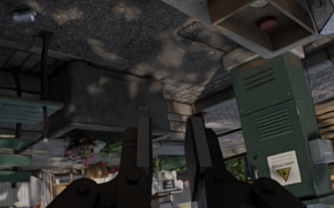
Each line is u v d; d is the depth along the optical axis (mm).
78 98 2111
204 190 121
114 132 2405
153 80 2691
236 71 2419
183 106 3509
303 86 2258
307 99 2235
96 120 2150
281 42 629
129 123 2342
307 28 557
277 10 564
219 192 118
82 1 1640
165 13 1854
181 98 3386
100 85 2278
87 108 2133
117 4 1710
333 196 2001
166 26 1993
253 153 2220
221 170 128
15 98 1610
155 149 3198
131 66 2482
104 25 1889
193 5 531
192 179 141
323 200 1860
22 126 2206
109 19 1836
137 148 139
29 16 1598
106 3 1687
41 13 1680
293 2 539
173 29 2039
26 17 1598
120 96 2375
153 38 2116
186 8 537
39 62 2225
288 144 2043
